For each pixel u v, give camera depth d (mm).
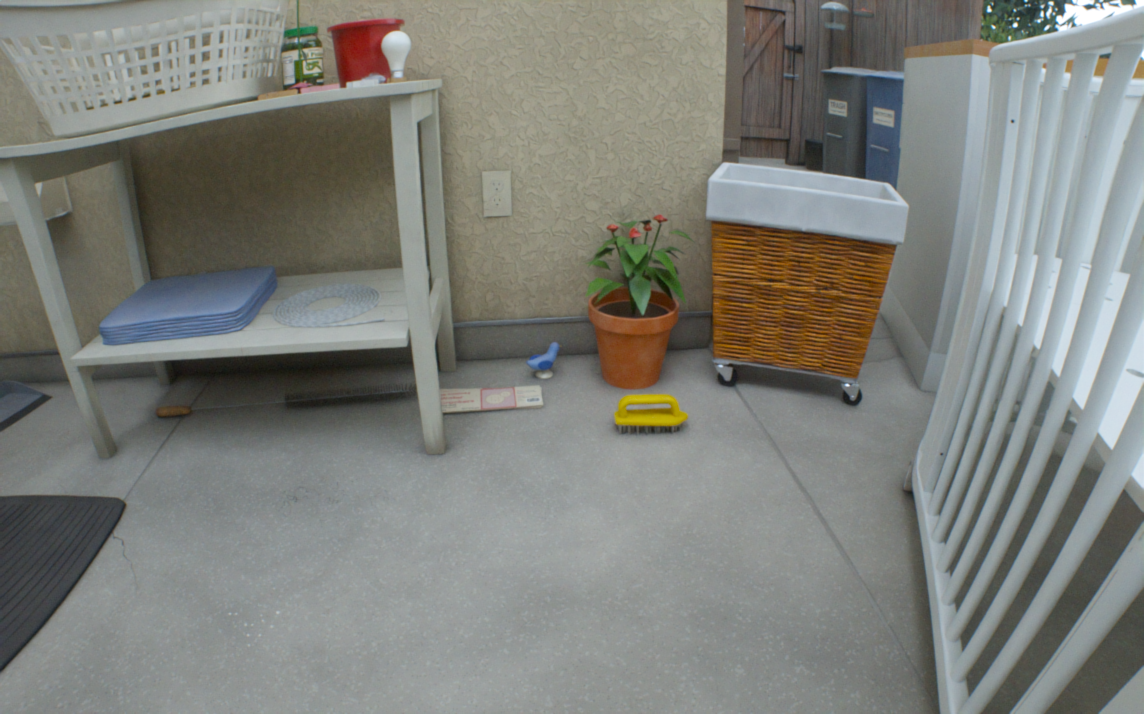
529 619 868
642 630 848
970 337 823
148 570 877
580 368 1609
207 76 1168
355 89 912
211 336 1124
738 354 1466
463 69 1329
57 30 789
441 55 1307
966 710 532
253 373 1573
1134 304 378
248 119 1299
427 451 1249
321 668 755
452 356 1574
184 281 1307
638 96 1405
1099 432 440
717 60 1382
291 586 896
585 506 1111
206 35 1134
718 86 1411
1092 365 567
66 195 1275
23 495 1004
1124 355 395
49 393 1432
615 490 1154
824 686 729
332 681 737
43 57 808
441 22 1272
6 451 1158
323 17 1222
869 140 3392
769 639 818
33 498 997
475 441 1302
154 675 689
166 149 1288
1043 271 569
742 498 1124
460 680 761
